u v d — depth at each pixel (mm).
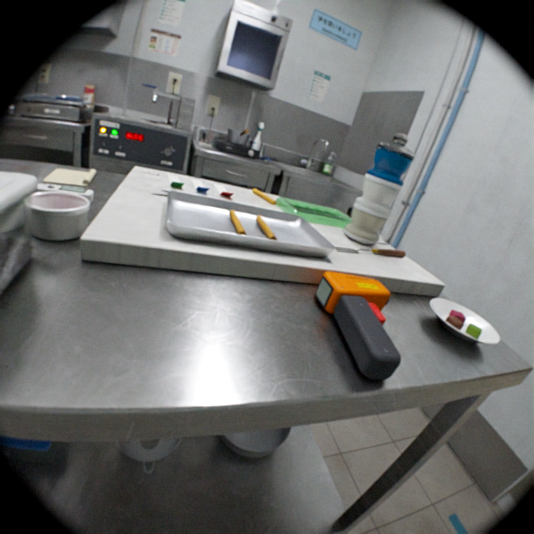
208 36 1763
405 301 477
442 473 1137
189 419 201
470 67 1303
